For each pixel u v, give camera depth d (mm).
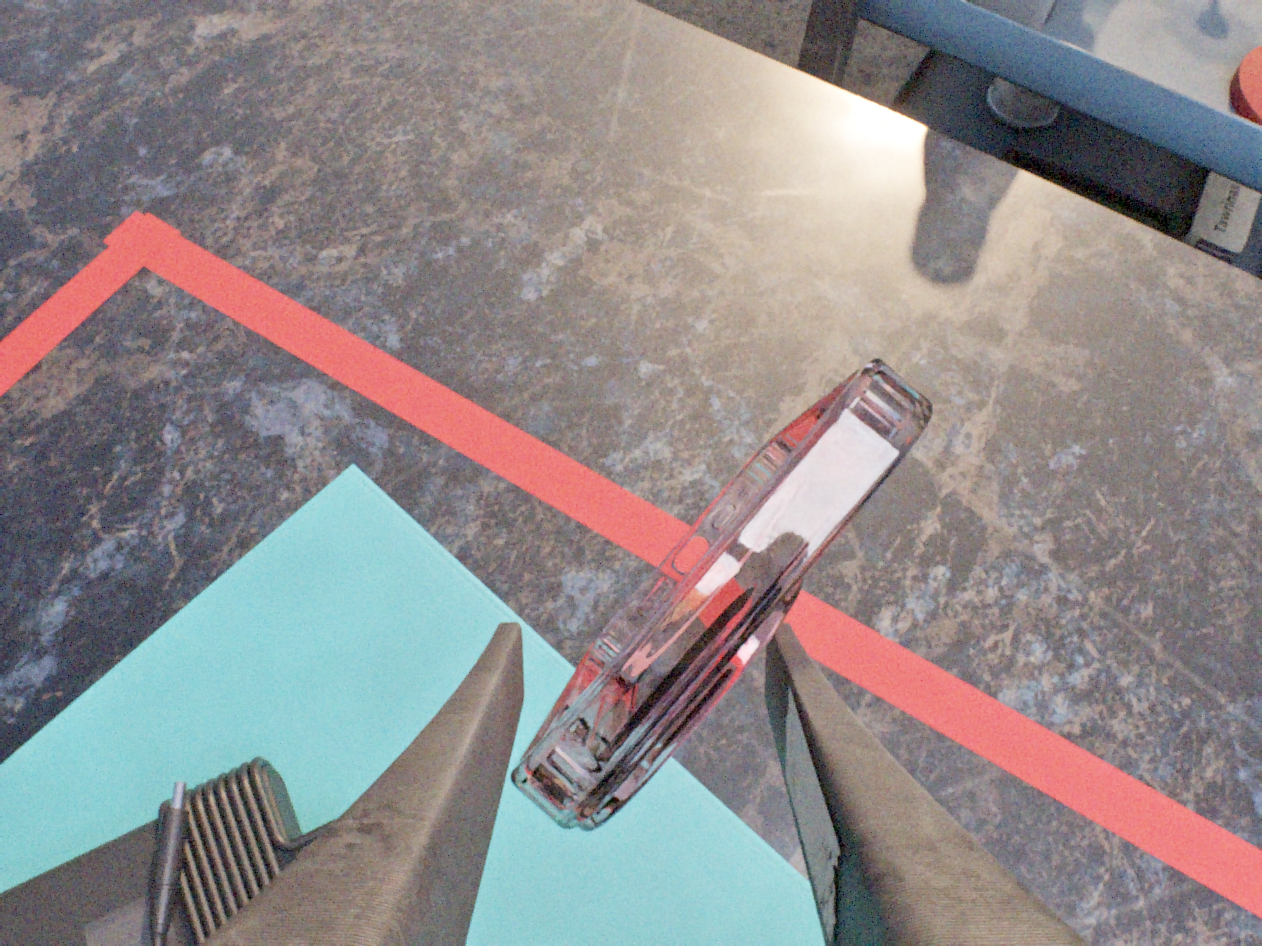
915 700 406
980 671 412
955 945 68
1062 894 371
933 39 640
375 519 434
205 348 479
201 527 434
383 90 568
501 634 139
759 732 398
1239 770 395
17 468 445
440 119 558
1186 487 457
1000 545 441
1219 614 427
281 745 386
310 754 385
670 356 484
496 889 363
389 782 94
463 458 454
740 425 467
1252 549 443
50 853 364
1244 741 401
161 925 319
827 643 416
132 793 375
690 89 575
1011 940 69
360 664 403
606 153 549
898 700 405
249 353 478
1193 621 425
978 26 615
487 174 539
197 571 424
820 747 103
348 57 581
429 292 499
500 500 444
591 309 497
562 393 472
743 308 500
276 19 596
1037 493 454
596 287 503
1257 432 473
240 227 516
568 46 590
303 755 385
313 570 422
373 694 397
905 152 556
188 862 335
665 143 554
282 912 73
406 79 573
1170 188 1082
